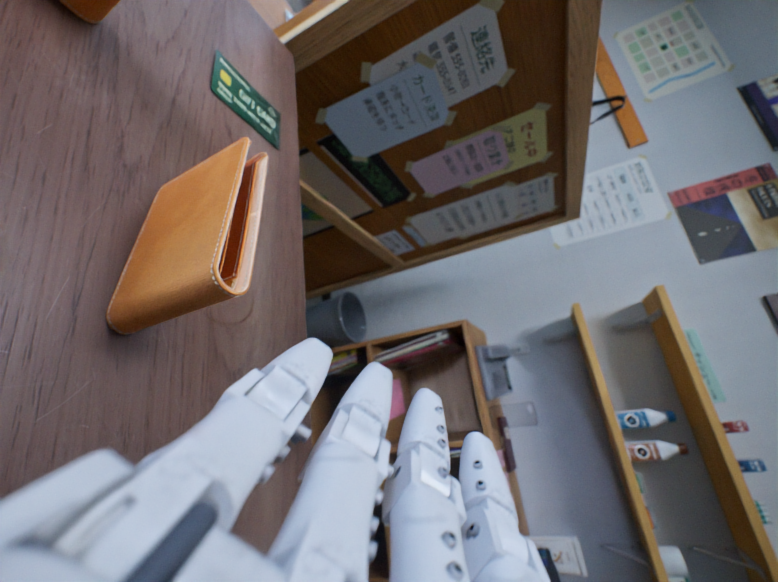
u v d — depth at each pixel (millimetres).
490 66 578
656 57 1539
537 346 1455
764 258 1212
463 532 81
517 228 1144
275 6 680
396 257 1224
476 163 807
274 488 264
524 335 1487
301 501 53
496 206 1001
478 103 649
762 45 1376
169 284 172
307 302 1870
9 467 145
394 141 708
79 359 176
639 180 1444
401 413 1471
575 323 1303
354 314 1796
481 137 728
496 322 1552
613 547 1182
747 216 1258
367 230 1048
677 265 1316
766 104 1318
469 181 876
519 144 769
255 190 209
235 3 382
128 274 199
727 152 1337
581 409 1333
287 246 355
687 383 1090
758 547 910
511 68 588
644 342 1300
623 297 1365
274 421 61
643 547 1122
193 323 238
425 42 526
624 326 1327
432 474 80
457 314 1638
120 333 196
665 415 1111
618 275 1392
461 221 1059
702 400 1017
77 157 199
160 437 201
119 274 204
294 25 500
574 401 1349
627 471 1050
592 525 1232
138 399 196
